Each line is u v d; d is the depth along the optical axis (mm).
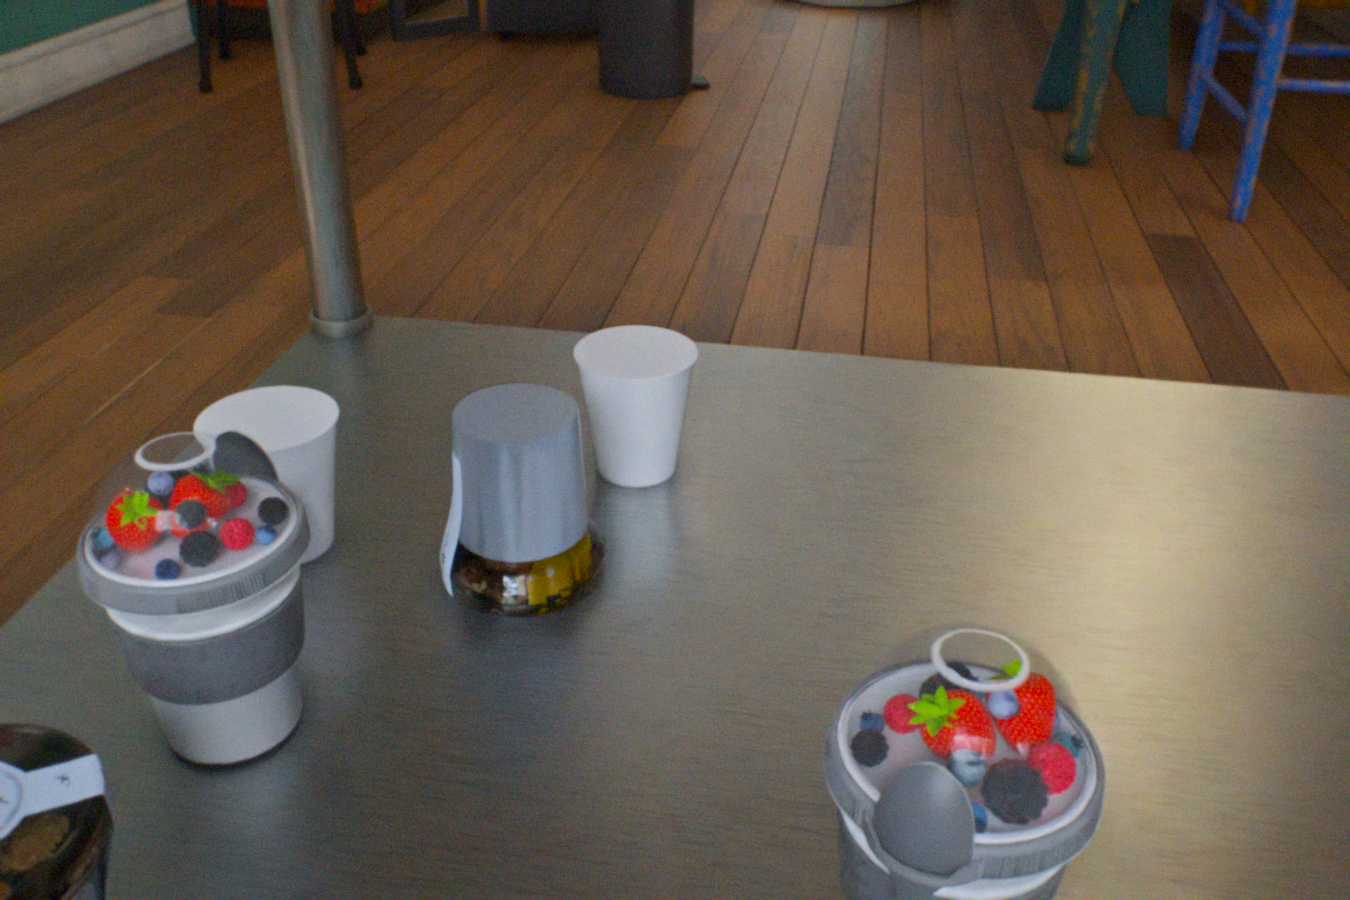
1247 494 761
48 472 1238
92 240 1803
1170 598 667
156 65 2754
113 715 576
